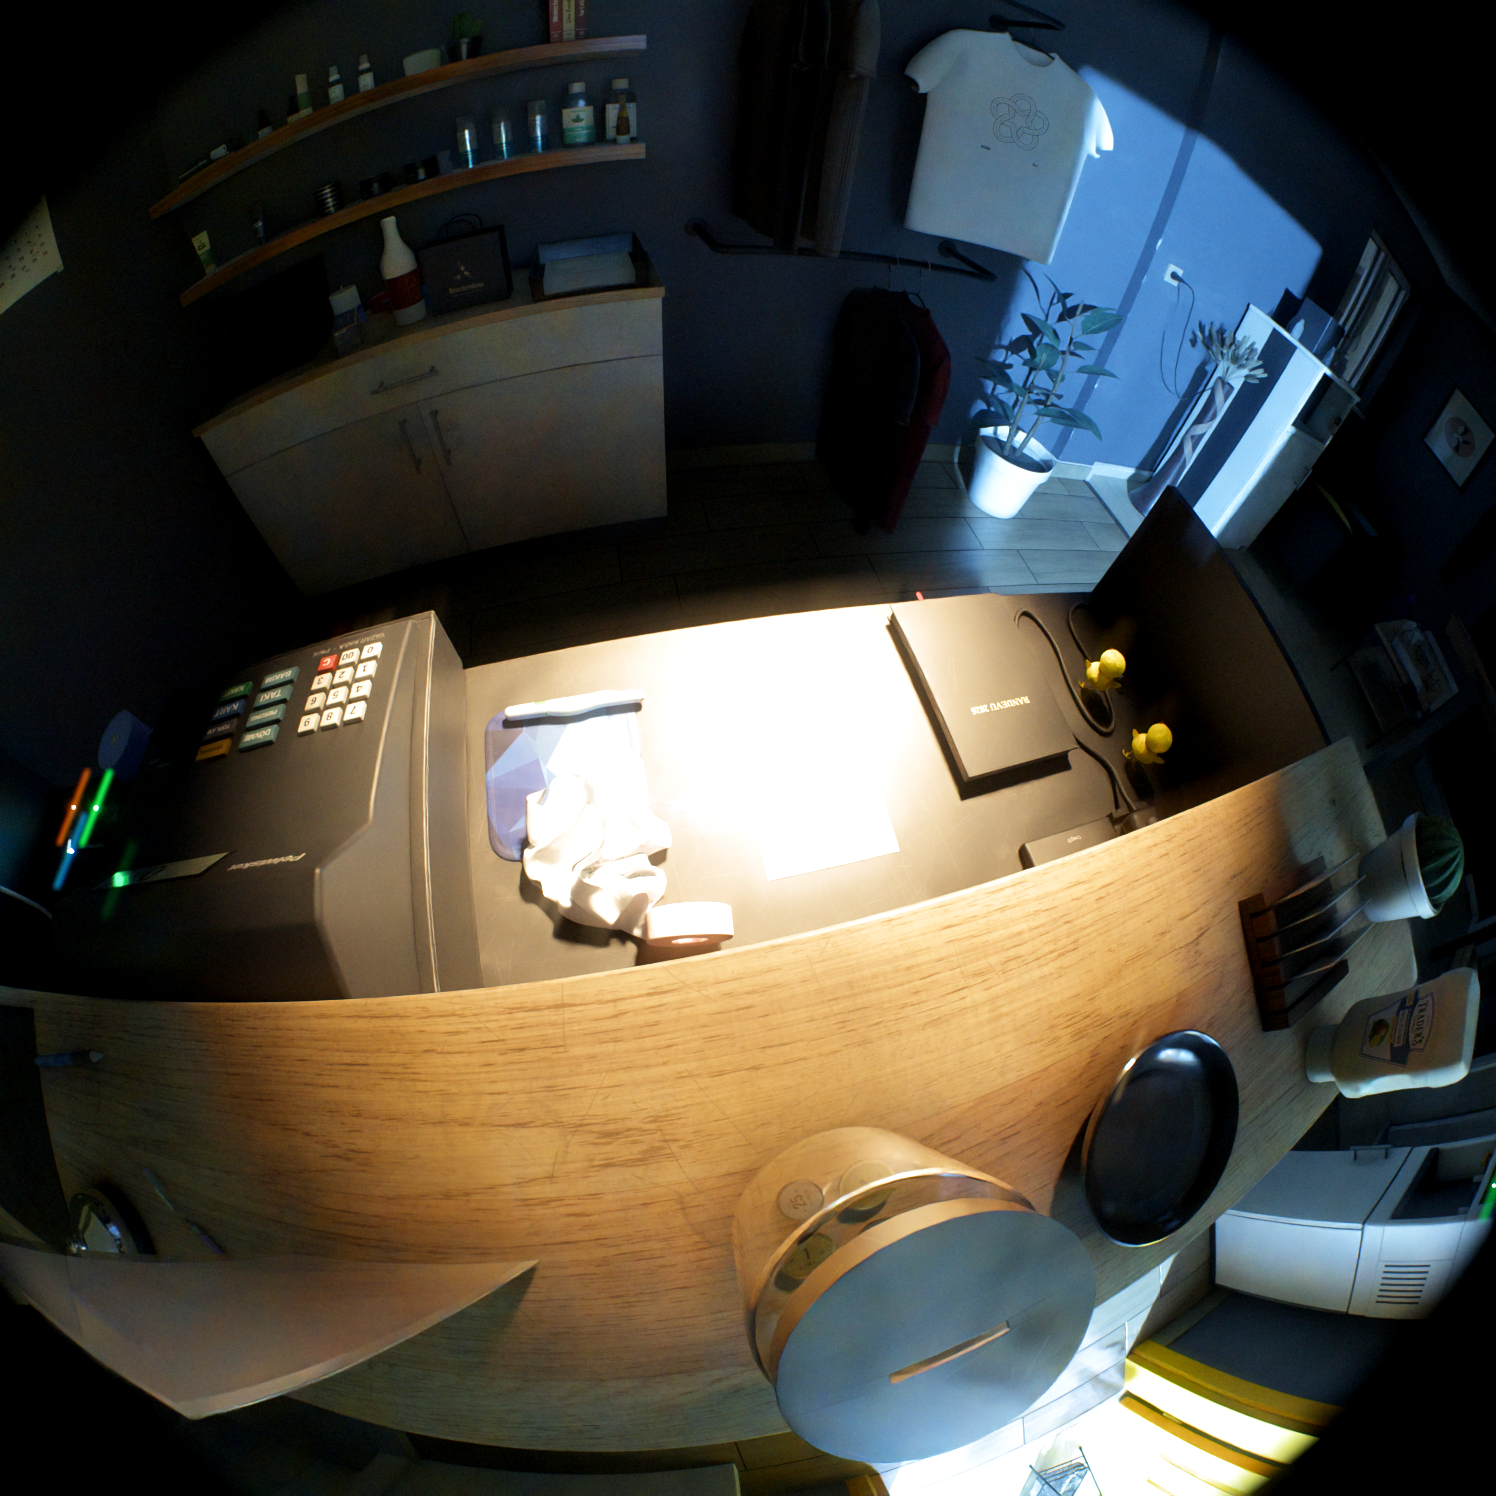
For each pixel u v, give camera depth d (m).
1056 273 1.192
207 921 0.236
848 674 0.603
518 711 0.548
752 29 0.463
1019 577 1.730
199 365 0.764
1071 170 0.710
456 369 0.999
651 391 1.204
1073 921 0.260
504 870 0.499
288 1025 0.216
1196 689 0.539
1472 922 1.154
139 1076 0.181
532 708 0.549
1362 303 0.806
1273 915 0.237
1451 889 0.167
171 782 0.348
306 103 0.304
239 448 0.915
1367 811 0.300
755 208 0.856
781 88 0.527
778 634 0.620
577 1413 0.141
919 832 0.533
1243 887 0.269
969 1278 0.094
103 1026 0.187
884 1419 0.073
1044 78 0.456
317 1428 0.451
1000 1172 0.207
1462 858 0.161
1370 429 1.494
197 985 0.235
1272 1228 0.614
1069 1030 0.236
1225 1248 0.747
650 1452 0.631
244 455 0.939
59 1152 0.127
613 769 0.544
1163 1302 0.753
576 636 1.529
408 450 1.112
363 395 0.962
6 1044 0.142
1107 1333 0.739
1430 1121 0.588
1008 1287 0.091
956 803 0.547
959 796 0.550
